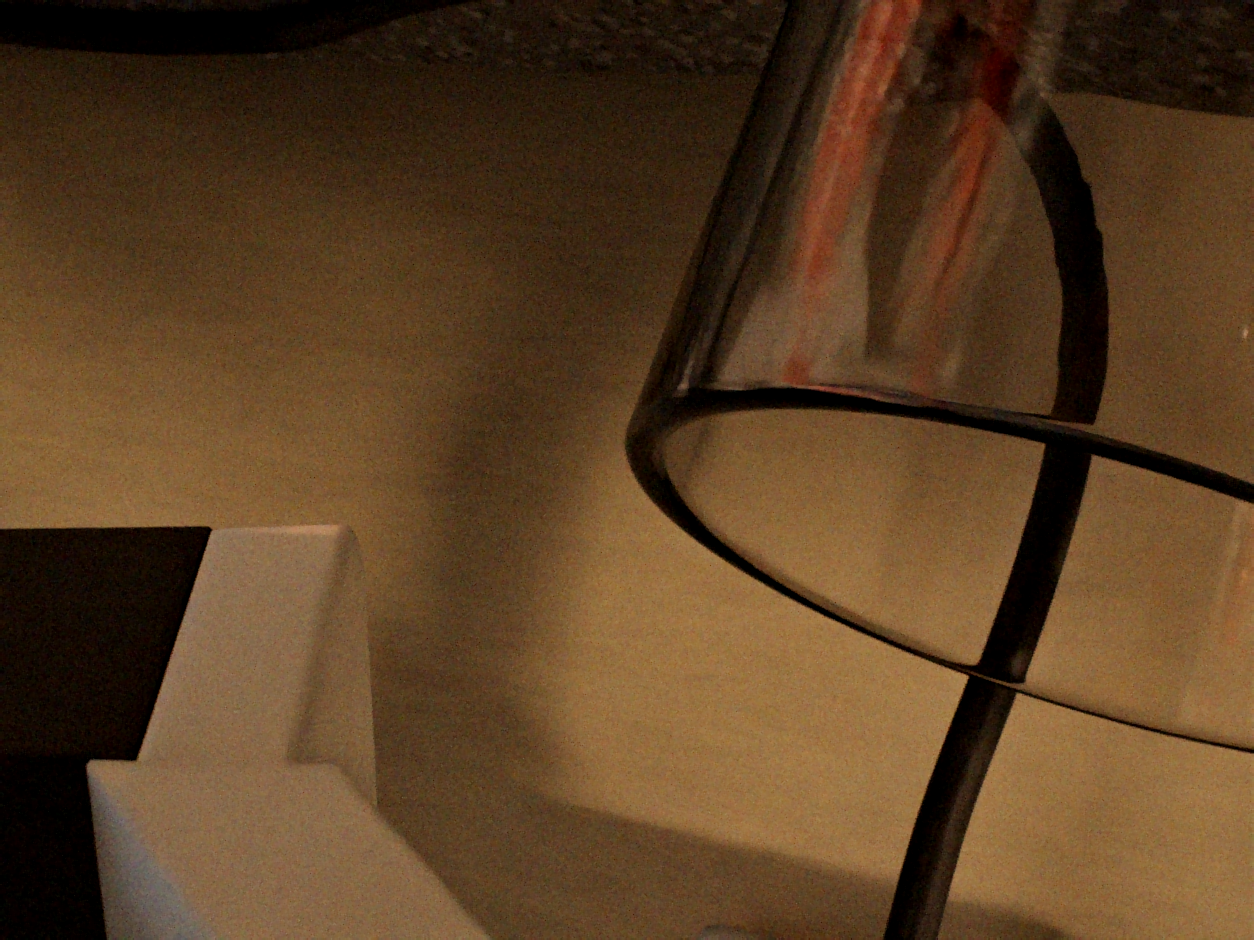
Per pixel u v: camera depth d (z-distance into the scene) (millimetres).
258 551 93
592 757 412
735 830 394
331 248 485
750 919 387
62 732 84
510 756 420
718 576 413
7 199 538
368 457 460
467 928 74
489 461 446
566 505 434
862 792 386
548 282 455
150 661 87
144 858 78
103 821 82
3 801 83
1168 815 361
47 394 509
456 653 434
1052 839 368
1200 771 361
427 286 469
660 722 408
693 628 412
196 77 523
